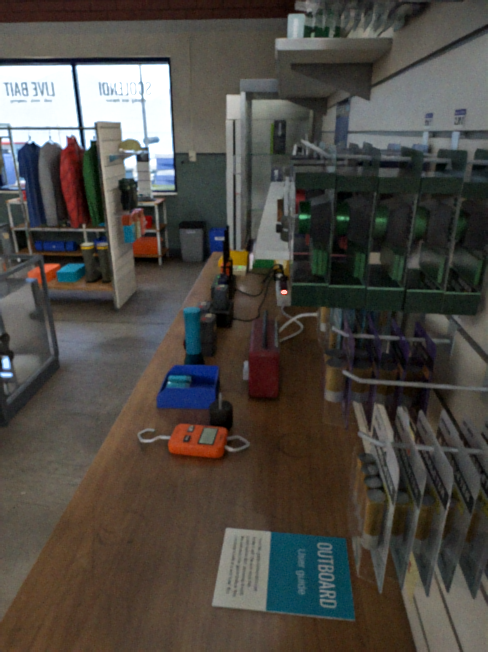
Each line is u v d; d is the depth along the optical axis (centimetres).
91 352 354.6
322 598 70.4
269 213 155.8
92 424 267.6
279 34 518.7
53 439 254.6
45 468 232.7
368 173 43.2
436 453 35.0
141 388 128.3
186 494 90.9
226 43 526.1
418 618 63.2
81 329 395.8
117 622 67.2
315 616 67.9
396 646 64.1
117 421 113.8
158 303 455.6
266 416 115.8
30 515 204.2
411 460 35.2
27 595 71.1
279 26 515.8
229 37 523.6
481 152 46.2
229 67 535.1
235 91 544.1
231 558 77.0
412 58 74.8
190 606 69.5
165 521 84.6
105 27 529.4
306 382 131.5
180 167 581.9
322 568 75.2
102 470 97.3
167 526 83.5
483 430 39.5
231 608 69.2
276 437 107.8
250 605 69.3
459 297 45.7
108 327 399.8
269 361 117.9
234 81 540.2
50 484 222.1
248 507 87.8
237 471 97.1
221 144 567.7
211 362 142.8
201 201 596.0
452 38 57.1
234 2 510.4
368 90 110.1
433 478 35.5
